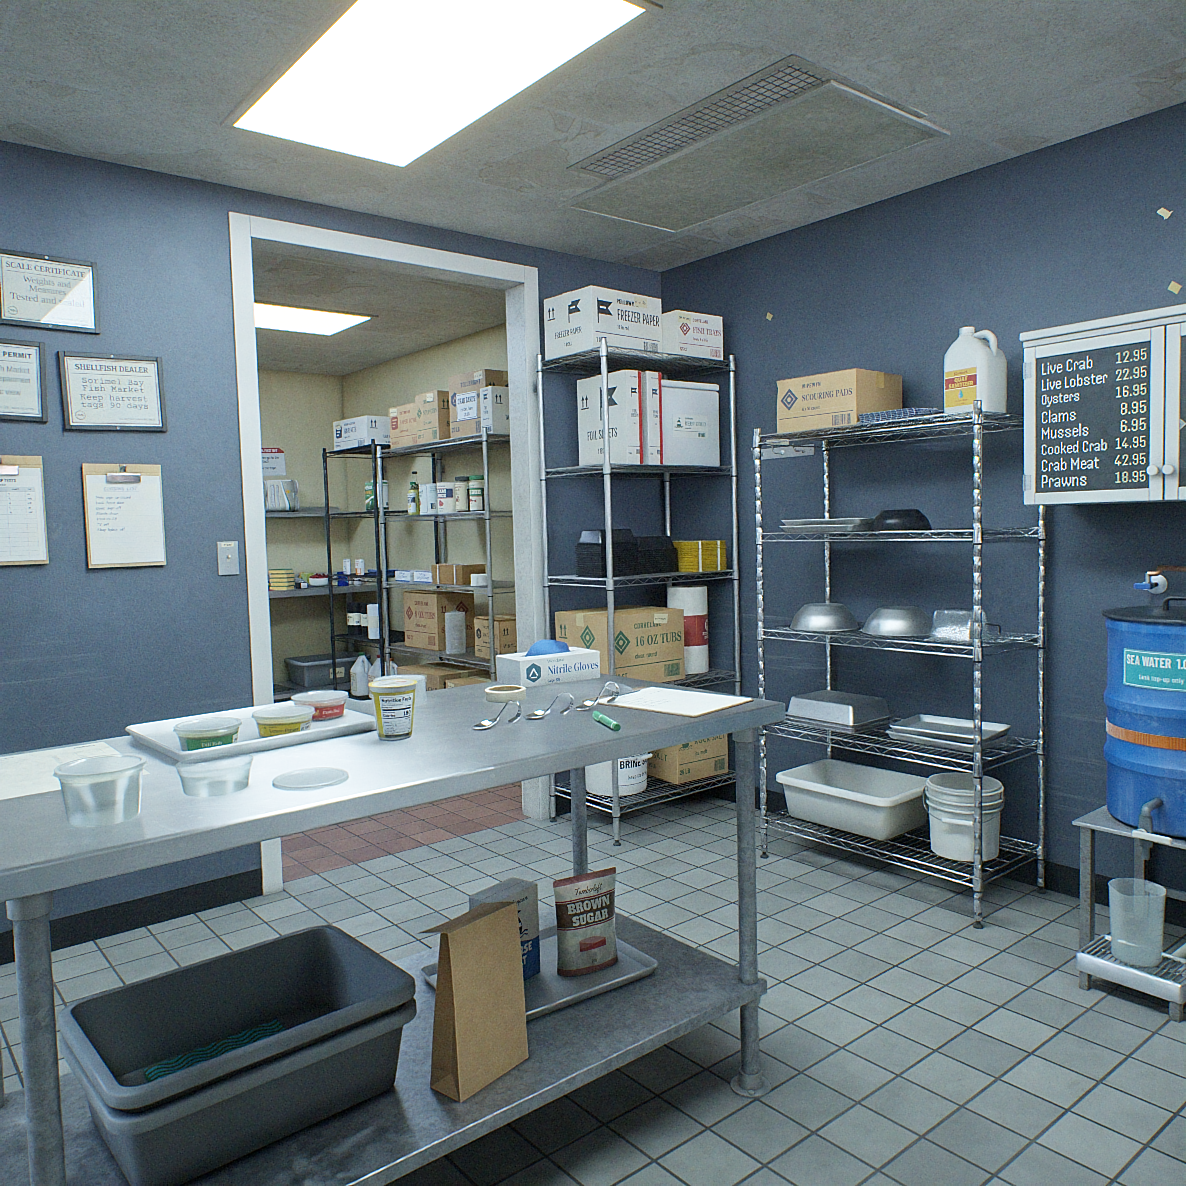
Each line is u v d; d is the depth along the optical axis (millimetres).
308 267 4245
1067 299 3061
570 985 2126
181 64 2388
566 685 2380
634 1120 2043
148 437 3091
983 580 3340
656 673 3963
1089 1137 1946
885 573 3644
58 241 2911
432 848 3822
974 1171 1855
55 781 1573
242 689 3310
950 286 3367
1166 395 2571
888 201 3536
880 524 3212
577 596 4235
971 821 3034
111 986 2721
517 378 4069
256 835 1350
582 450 4070
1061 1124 1990
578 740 1768
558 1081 1766
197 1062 1774
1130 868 3019
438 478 6109
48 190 2890
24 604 2885
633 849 3744
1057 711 3167
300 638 7068
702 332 4040
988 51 2437
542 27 2237
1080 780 3123
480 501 5216
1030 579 3210
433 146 2915
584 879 2200
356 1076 1691
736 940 2906
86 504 2970
